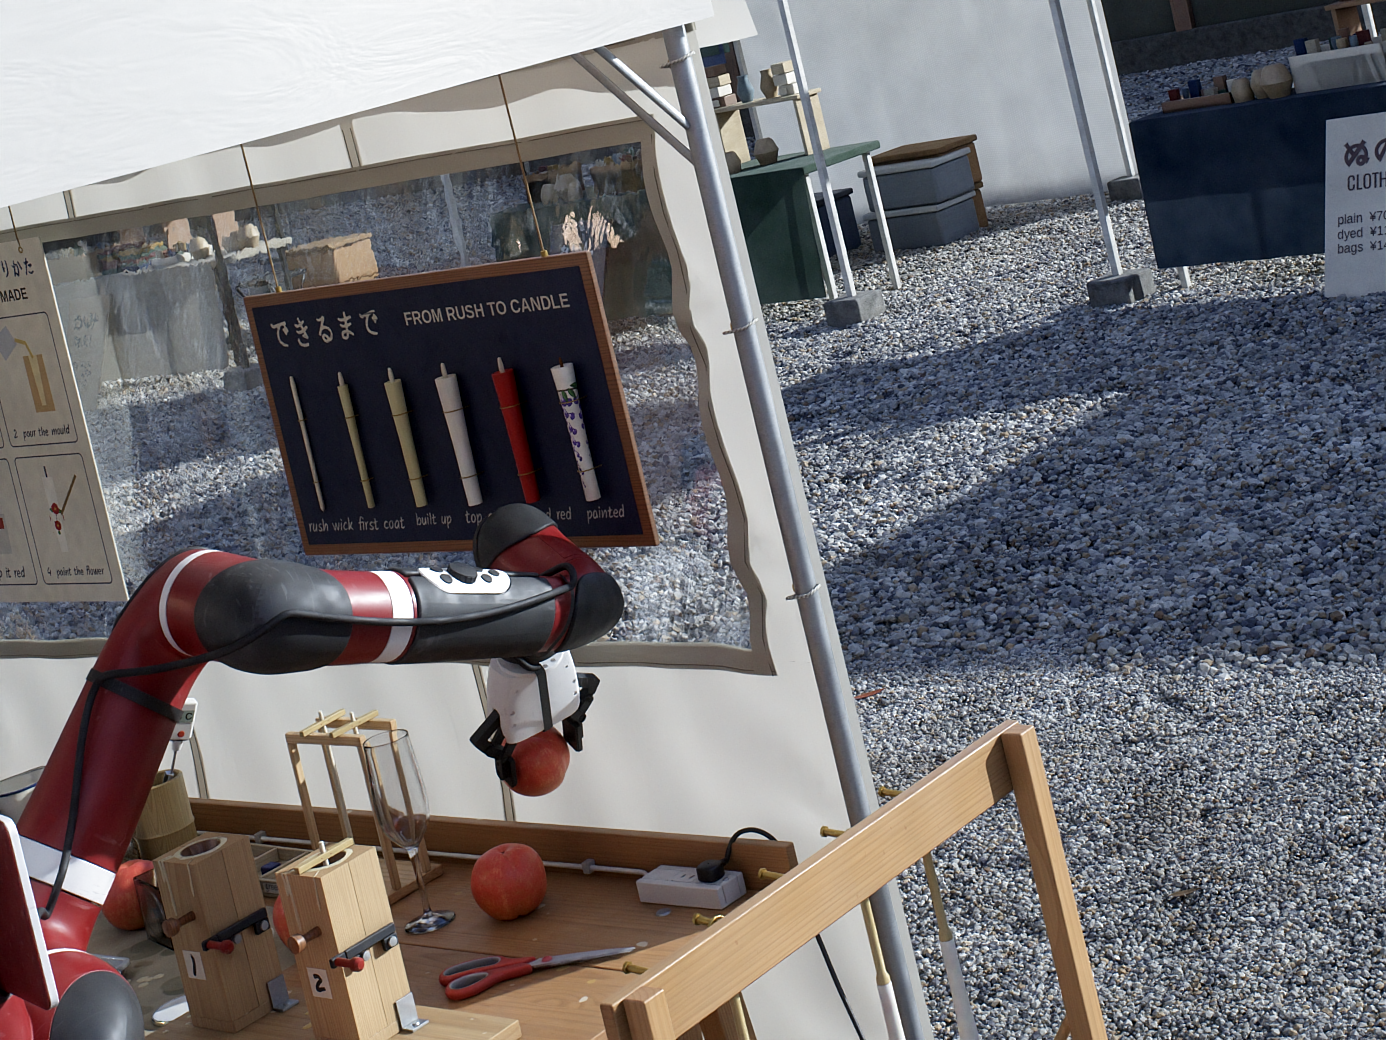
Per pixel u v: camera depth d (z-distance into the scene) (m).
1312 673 5.377
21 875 2.082
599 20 2.544
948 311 10.937
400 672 3.200
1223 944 4.169
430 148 3.012
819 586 2.673
